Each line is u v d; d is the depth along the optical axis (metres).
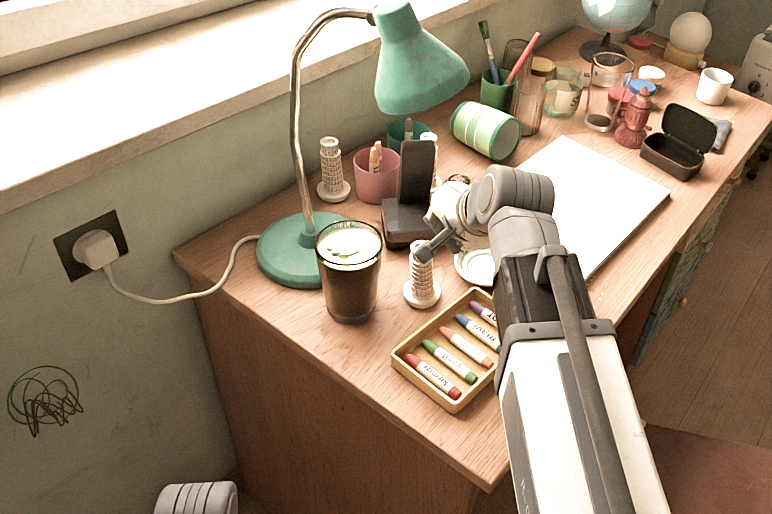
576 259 0.578
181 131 0.839
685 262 1.582
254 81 0.916
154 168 0.866
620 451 0.450
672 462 1.158
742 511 1.107
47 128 0.771
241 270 0.939
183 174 0.910
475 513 1.456
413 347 0.876
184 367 1.092
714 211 1.612
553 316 0.530
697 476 1.145
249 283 0.923
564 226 1.098
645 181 1.234
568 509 0.416
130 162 0.832
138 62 0.908
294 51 0.770
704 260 2.232
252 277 0.932
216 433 1.253
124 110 0.820
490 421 0.814
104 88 0.850
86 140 0.766
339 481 1.056
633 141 1.335
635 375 1.815
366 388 0.823
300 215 1.012
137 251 0.904
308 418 0.996
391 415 0.808
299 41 0.761
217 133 0.927
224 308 0.968
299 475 1.154
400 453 0.872
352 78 1.114
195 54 0.947
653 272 1.068
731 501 1.118
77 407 0.941
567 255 0.531
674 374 1.838
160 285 0.967
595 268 1.036
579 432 0.451
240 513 1.381
